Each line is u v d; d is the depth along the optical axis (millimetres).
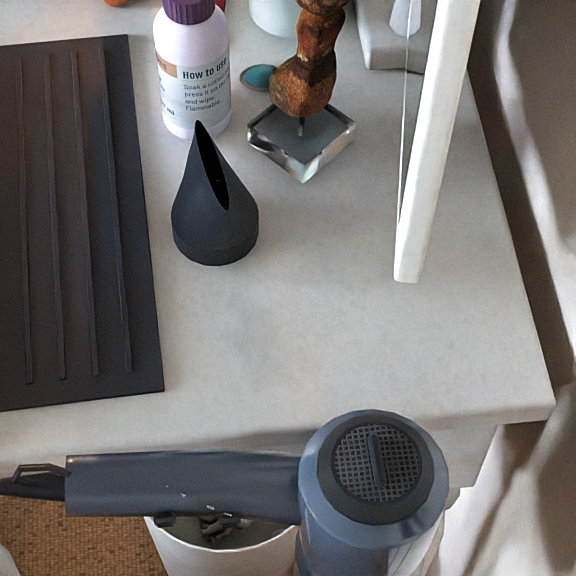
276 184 777
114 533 1434
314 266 742
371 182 780
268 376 698
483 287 736
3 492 619
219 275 737
